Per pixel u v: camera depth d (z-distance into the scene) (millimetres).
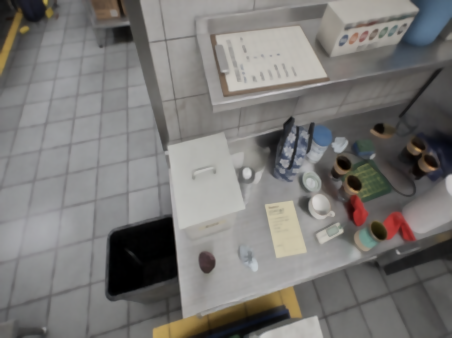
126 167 2125
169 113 897
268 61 625
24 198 1959
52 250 1769
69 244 1793
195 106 905
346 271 1756
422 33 653
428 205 921
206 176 873
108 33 3062
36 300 1612
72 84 2604
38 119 2358
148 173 2102
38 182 2031
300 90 594
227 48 646
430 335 1578
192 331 1552
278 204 1054
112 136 2284
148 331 1546
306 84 594
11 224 1853
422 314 1636
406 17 610
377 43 659
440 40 700
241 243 970
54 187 2013
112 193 2001
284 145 973
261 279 907
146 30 647
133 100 2515
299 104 1060
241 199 833
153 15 624
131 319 1575
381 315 1626
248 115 1025
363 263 1734
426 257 1305
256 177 1038
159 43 685
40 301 1610
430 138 1189
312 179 1112
